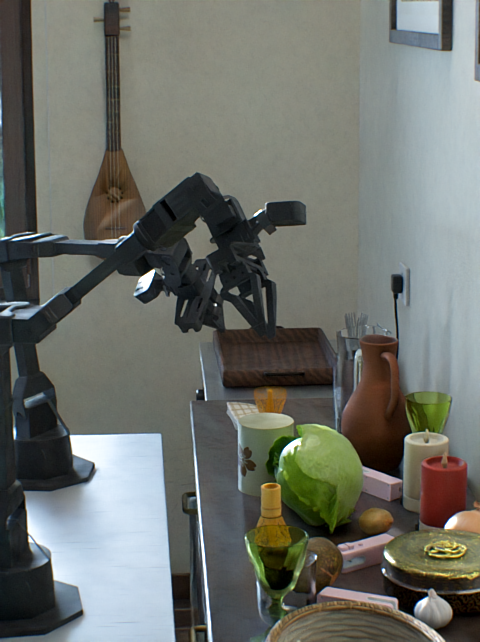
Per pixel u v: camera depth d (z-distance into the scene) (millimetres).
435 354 2874
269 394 2735
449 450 2743
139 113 3880
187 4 3823
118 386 4042
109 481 2628
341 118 3912
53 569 2214
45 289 3971
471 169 2503
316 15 3848
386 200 3473
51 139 3882
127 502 2516
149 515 2452
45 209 3923
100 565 2230
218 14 3833
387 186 3453
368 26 3705
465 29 2520
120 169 3858
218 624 1937
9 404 1998
